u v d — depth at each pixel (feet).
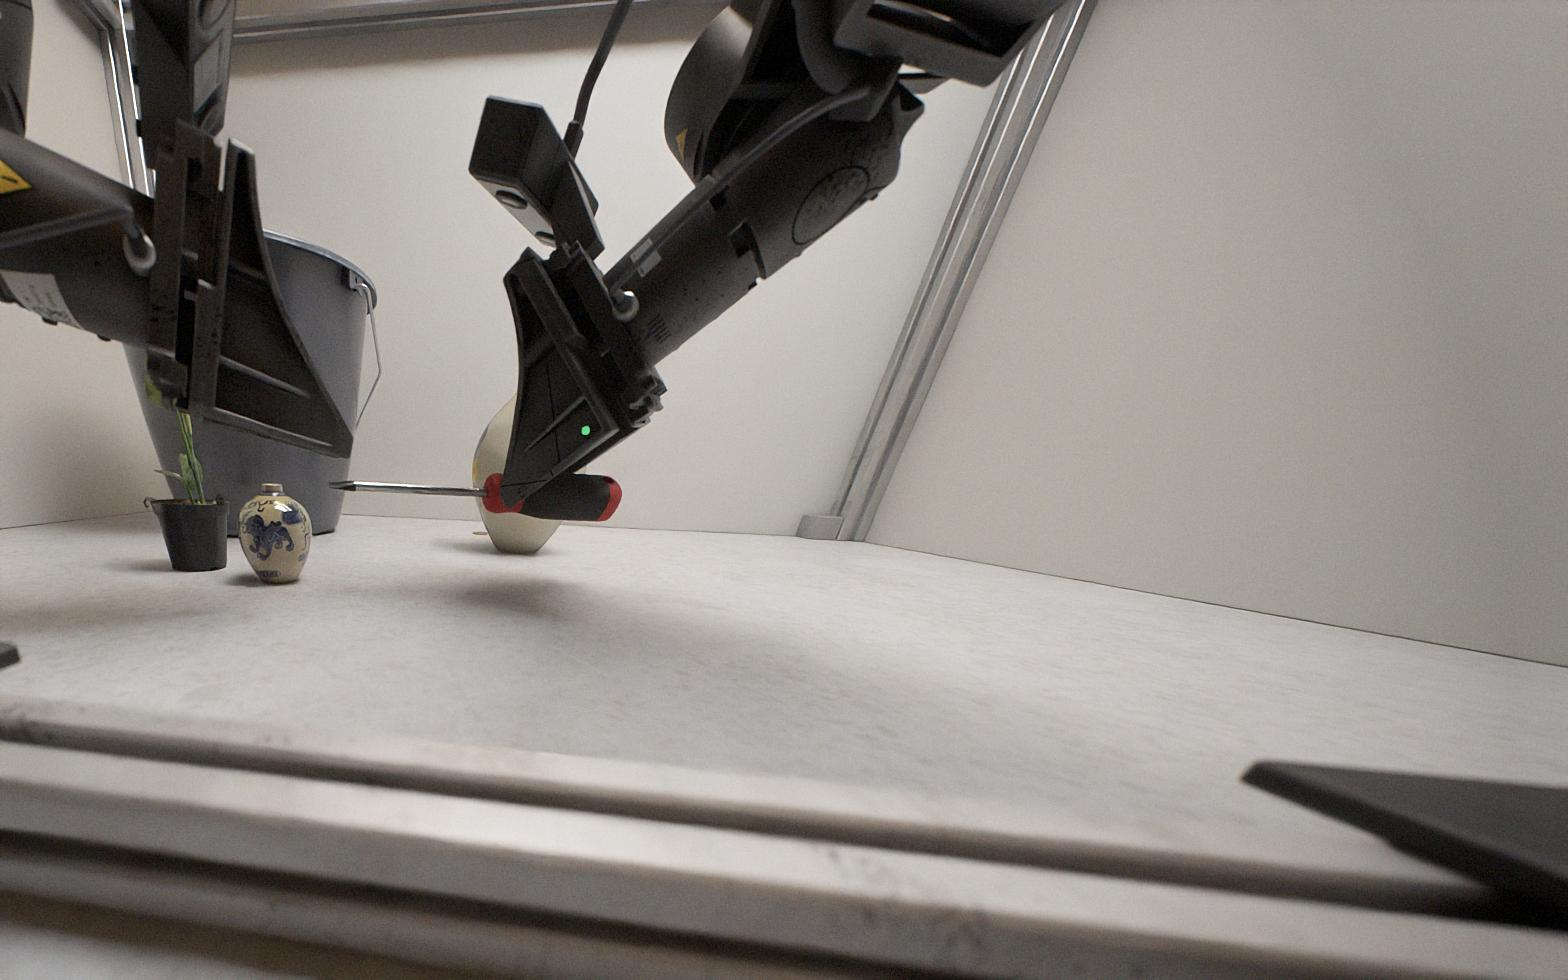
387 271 2.340
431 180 2.176
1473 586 0.935
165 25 0.551
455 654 0.730
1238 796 0.449
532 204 0.779
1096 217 1.577
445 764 0.287
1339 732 0.581
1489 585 0.920
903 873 0.218
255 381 0.740
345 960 0.271
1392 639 0.989
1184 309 1.358
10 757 0.279
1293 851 0.240
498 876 0.230
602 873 0.219
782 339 2.216
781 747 0.505
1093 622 1.040
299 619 0.871
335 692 0.593
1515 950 0.191
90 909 0.296
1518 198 0.926
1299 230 1.176
